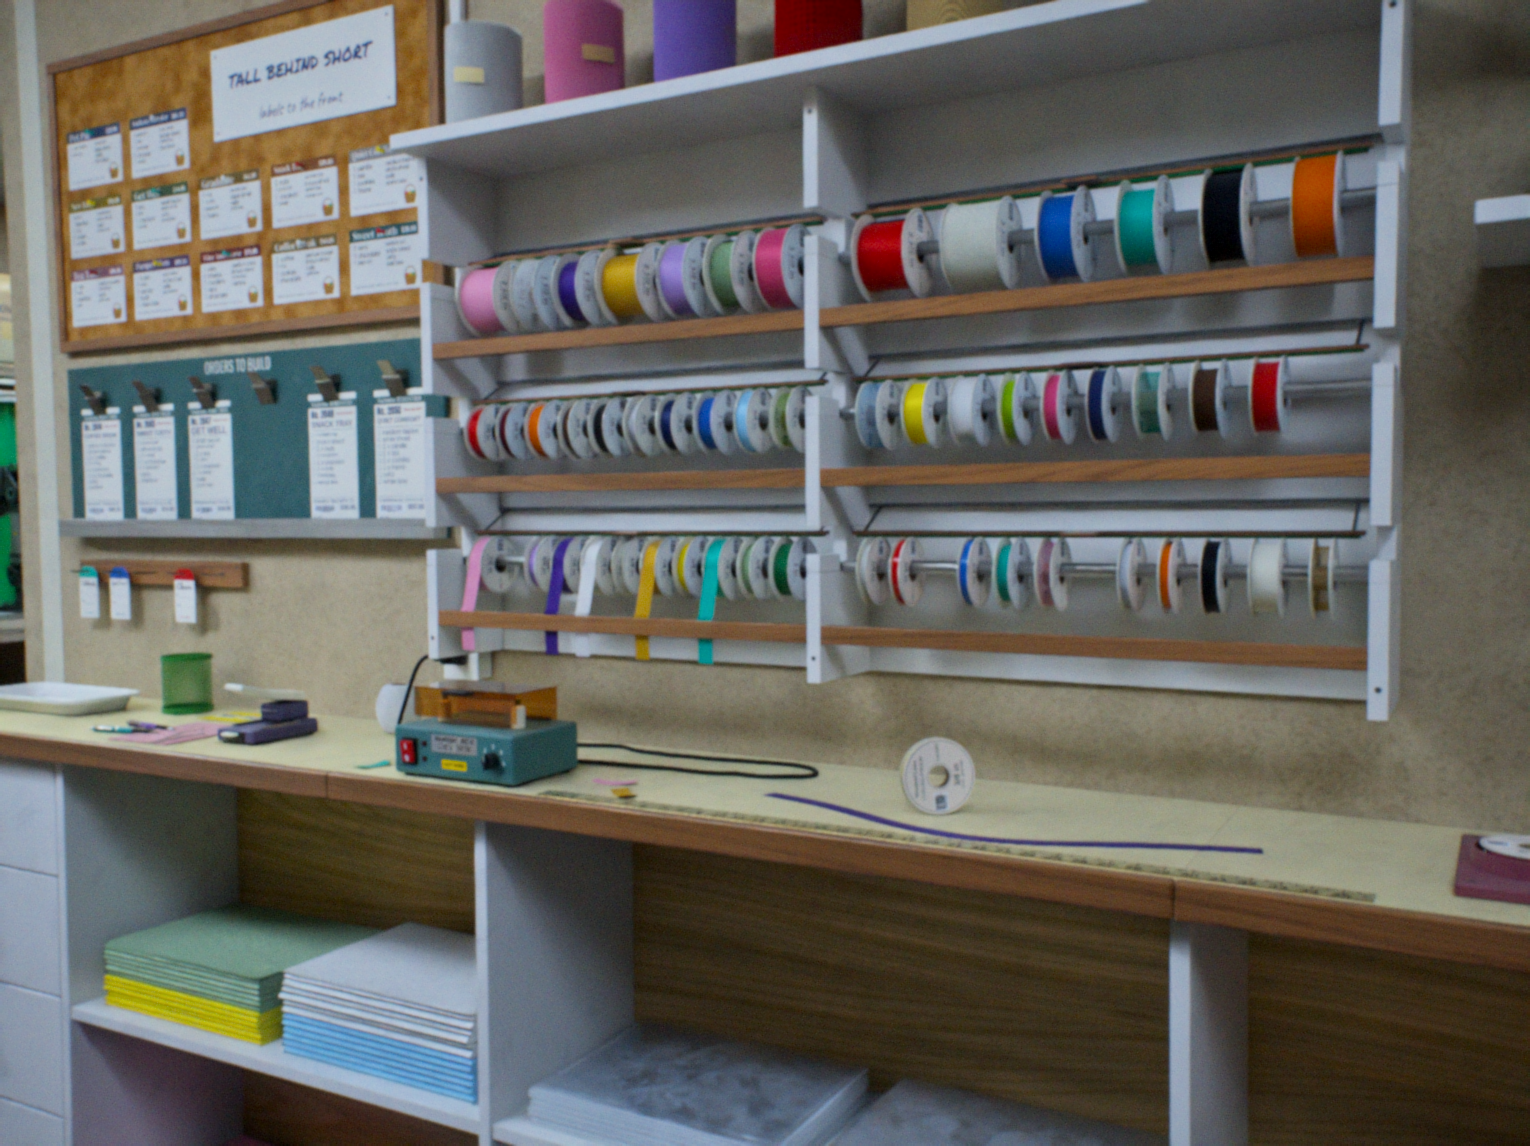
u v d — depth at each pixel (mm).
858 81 1540
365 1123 2214
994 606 1621
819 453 1572
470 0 1992
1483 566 1370
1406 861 1262
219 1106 2320
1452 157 1366
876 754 1721
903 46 1440
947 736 1671
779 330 1591
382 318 2089
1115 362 1461
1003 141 1587
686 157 1807
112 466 2448
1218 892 1175
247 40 2212
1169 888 1196
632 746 1895
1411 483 1398
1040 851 1297
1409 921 1101
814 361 1568
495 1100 1665
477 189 1944
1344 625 1427
